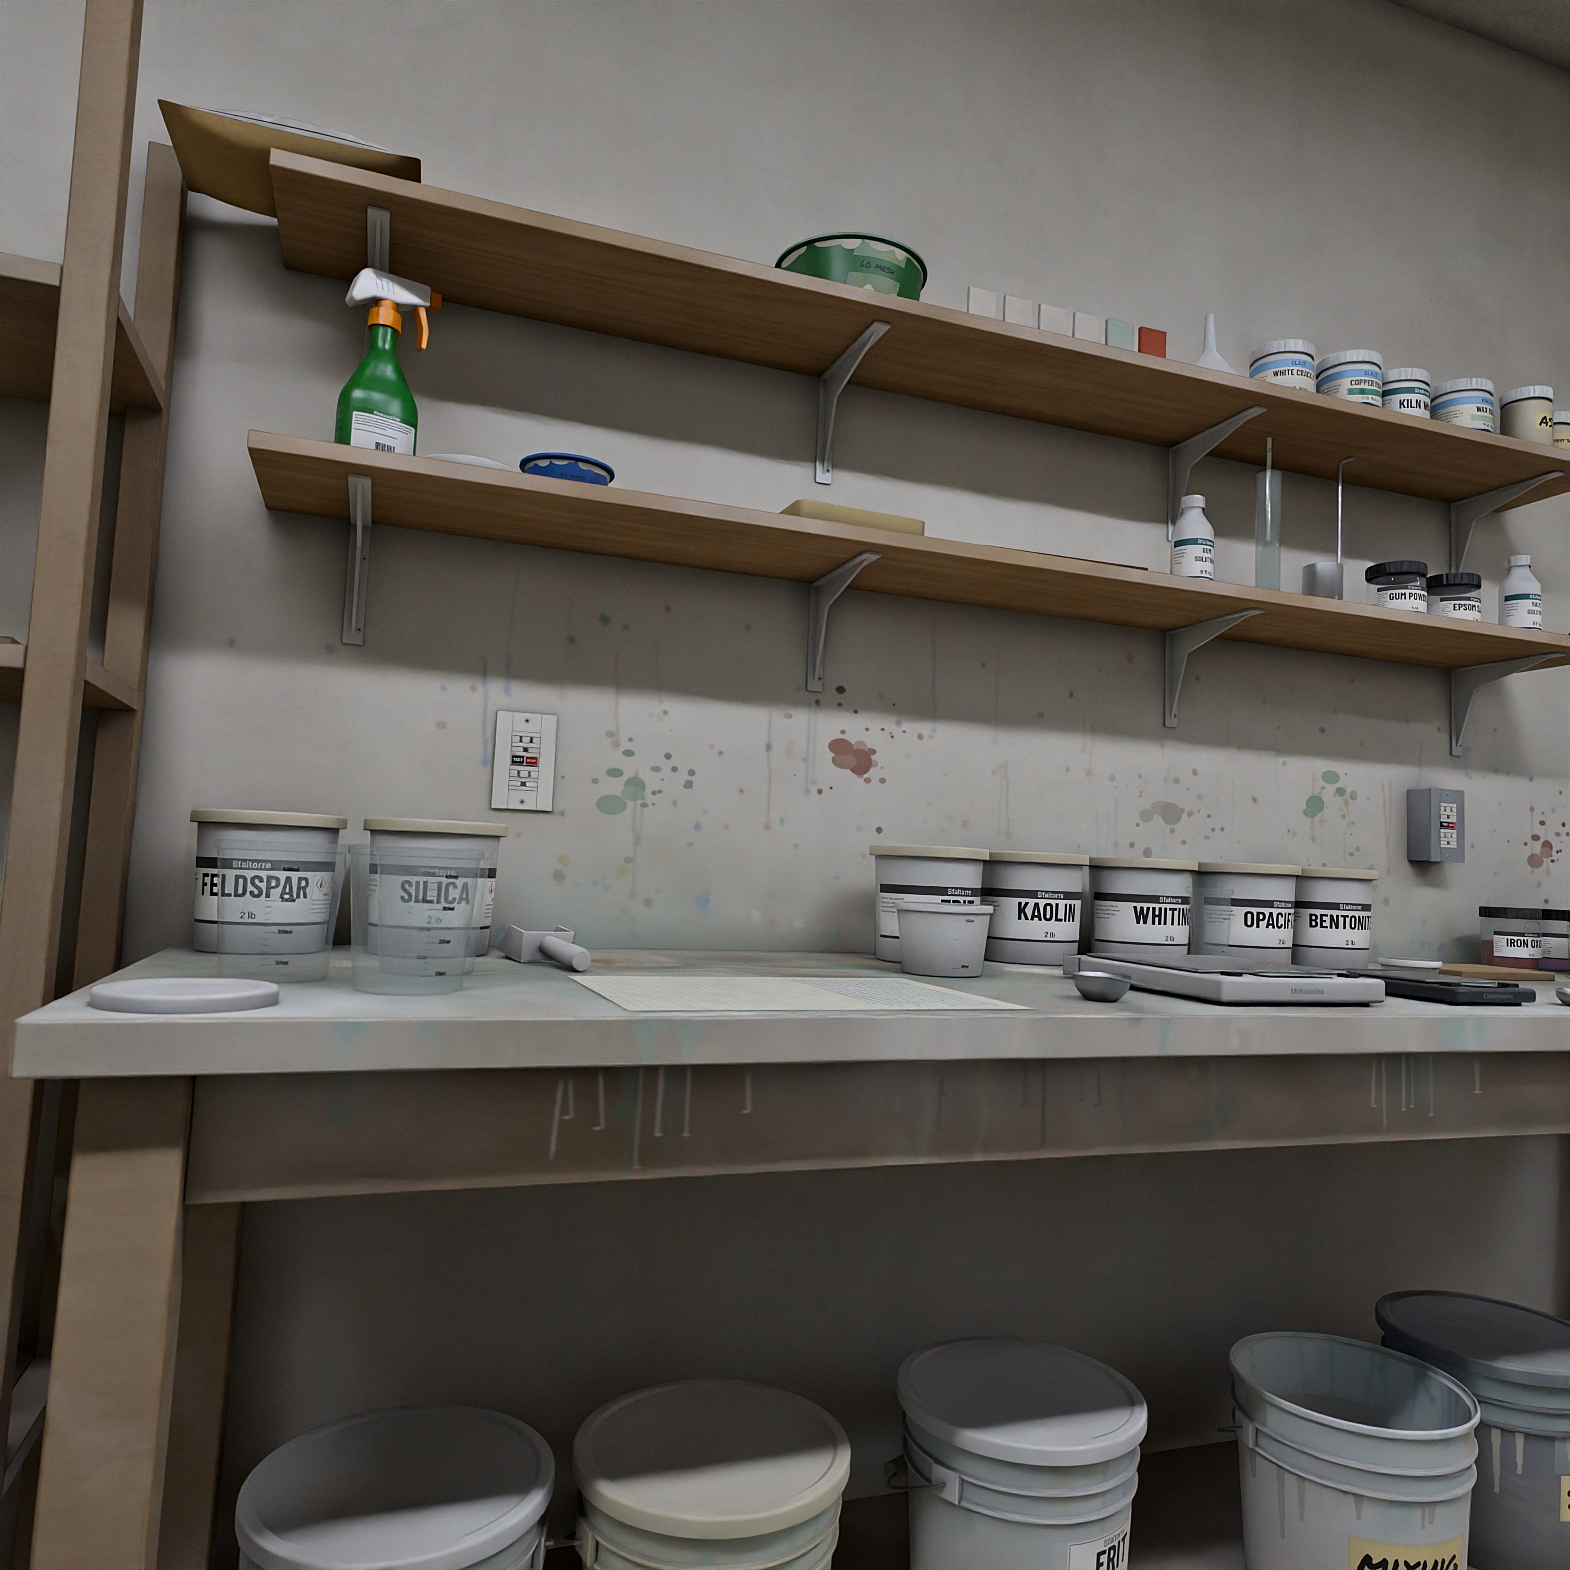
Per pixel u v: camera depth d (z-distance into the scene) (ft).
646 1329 4.496
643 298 4.372
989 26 5.426
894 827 5.000
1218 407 5.139
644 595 4.676
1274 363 5.330
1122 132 5.658
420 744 4.338
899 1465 4.088
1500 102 6.594
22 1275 3.022
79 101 3.165
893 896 4.438
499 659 4.459
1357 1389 4.452
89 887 3.809
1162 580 4.732
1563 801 6.430
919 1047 2.819
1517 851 6.285
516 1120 2.636
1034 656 5.301
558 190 4.657
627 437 4.692
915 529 4.473
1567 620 6.530
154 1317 2.309
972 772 5.150
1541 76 6.724
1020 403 5.183
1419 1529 3.759
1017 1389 3.902
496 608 4.467
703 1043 2.631
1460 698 6.158
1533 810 6.346
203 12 4.238
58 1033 2.198
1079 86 5.585
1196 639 5.391
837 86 5.127
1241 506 5.774
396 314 4.008
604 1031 2.555
